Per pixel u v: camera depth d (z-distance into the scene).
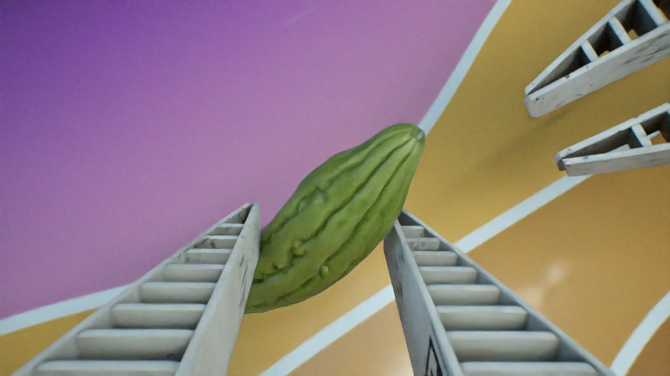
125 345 0.088
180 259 0.122
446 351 0.084
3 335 0.307
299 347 0.311
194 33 0.391
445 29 0.402
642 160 0.135
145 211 0.338
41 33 0.385
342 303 0.322
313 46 0.391
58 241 0.329
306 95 0.375
